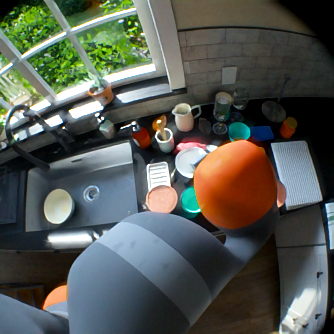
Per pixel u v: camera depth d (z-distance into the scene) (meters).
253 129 0.871
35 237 0.966
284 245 1.229
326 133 0.780
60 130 1.034
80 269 0.159
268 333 1.215
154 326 0.123
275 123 0.868
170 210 0.765
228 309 1.408
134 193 1.192
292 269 1.082
